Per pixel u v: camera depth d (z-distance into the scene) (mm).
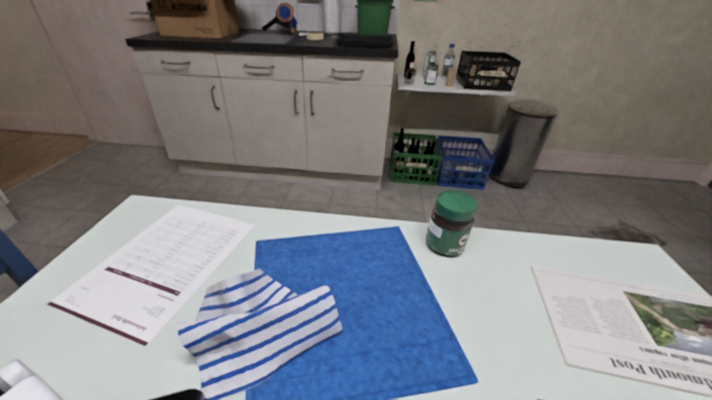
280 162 2080
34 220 1847
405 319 491
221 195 2092
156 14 1769
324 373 422
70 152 2561
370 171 2029
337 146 1957
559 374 430
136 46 1743
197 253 606
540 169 2455
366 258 598
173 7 1737
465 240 588
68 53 2296
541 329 485
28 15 2312
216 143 2061
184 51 1745
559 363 442
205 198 2060
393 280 555
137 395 400
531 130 2001
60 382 411
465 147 2441
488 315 504
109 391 403
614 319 495
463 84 1927
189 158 2159
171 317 492
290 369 425
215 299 496
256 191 2138
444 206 558
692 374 427
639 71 2004
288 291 528
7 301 511
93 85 2418
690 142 2209
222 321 407
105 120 2585
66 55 2307
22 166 2367
